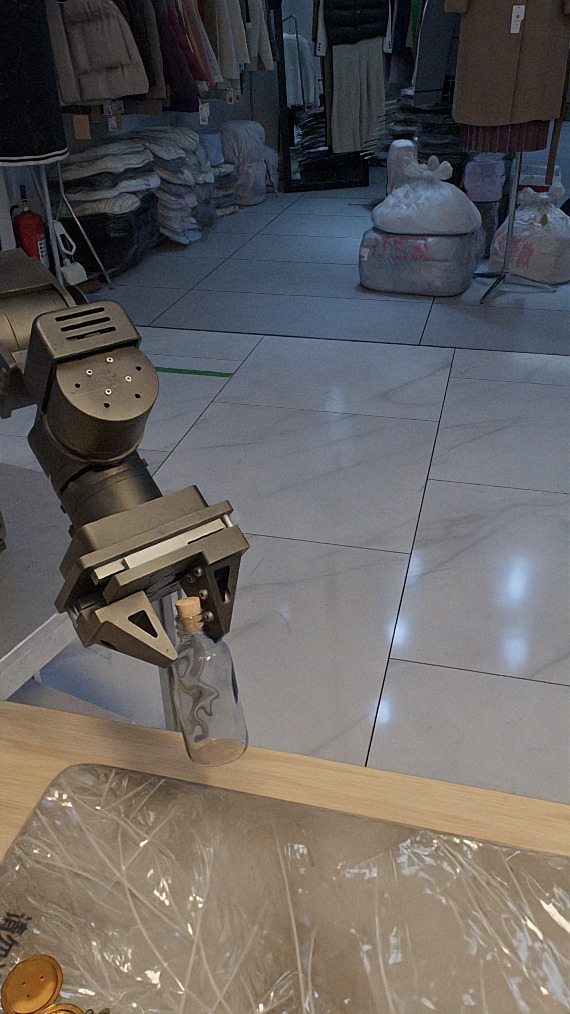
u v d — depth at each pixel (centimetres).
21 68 318.3
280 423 276.8
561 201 577.7
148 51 399.4
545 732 157.3
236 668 174.2
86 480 49.0
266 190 621.9
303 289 408.3
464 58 346.7
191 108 474.0
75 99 375.0
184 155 473.5
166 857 50.3
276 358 328.3
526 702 164.1
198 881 48.8
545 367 314.9
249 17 515.4
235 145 561.9
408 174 387.7
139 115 529.6
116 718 128.2
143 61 402.0
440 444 261.3
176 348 340.2
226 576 50.2
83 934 46.2
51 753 57.5
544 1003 42.5
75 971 44.3
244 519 225.0
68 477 49.4
